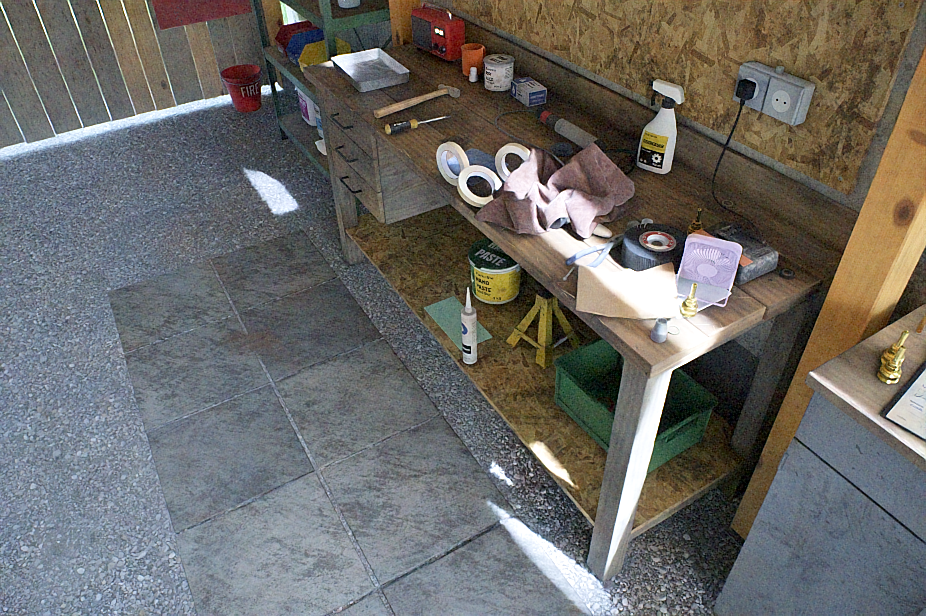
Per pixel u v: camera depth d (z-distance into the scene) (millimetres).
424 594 1856
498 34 2472
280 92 4725
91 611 1850
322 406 2410
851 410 1123
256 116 4414
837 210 1488
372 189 2420
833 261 1492
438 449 2245
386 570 1915
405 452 2240
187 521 2058
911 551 1126
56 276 3104
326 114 2591
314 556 1956
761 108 1525
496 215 1633
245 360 2608
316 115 3724
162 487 2159
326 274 3023
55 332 2780
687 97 1763
